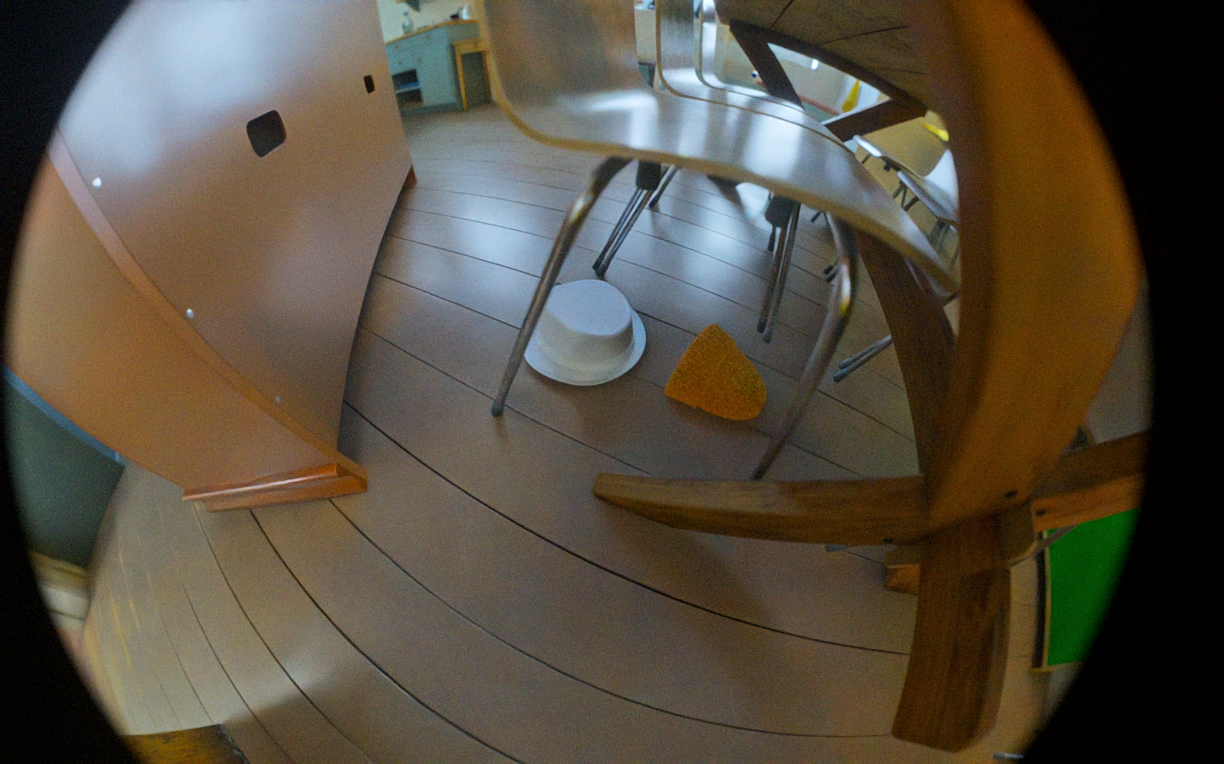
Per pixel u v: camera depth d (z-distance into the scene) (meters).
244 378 0.232
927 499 0.157
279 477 0.366
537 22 0.167
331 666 0.284
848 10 0.197
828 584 0.373
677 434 0.539
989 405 0.071
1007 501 0.087
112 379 0.104
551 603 0.387
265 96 0.208
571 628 0.367
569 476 0.497
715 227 0.946
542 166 1.206
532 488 0.484
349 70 0.447
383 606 0.360
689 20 0.435
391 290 0.747
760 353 0.646
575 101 0.237
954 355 0.098
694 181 1.175
